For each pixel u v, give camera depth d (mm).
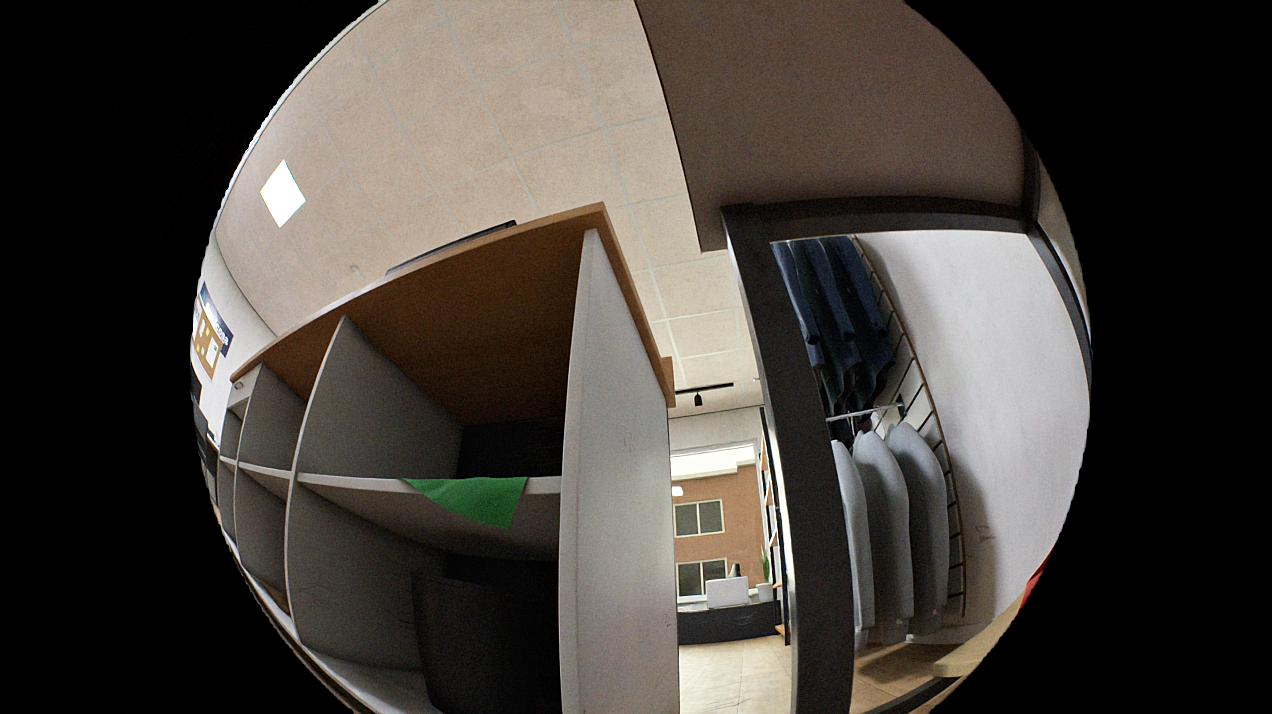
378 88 1509
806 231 416
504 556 887
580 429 437
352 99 1488
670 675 618
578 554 362
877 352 1165
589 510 415
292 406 1019
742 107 329
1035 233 310
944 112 269
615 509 504
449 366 944
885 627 731
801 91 304
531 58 1629
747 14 234
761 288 354
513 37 1483
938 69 214
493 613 524
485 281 721
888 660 800
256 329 2946
